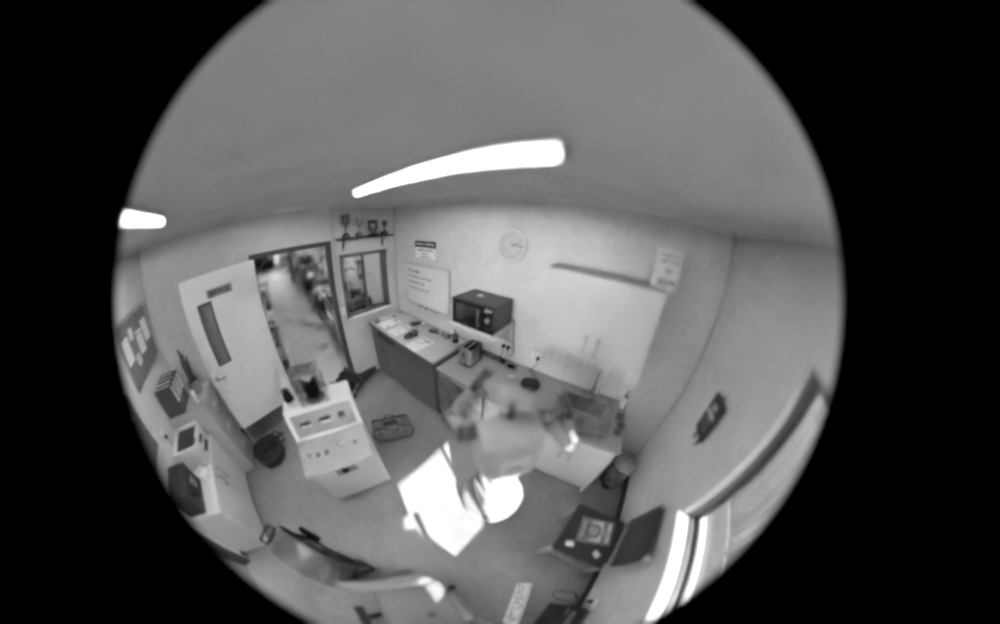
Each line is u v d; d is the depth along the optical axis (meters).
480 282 2.237
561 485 1.546
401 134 0.527
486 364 2.184
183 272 0.678
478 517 1.205
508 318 2.026
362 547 0.778
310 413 1.142
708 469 0.447
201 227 0.786
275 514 0.660
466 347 2.202
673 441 0.996
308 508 0.926
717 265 0.910
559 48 0.157
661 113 0.224
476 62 0.218
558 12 0.084
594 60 0.161
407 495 1.409
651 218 1.166
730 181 0.300
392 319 3.008
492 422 1.051
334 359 3.264
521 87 0.288
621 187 0.898
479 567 0.786
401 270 3.046
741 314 0.655
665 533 0.384
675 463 0.803
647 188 0.771
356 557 0.661
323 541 0.677
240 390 1.253
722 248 0.854
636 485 1.143
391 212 2.787
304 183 0.894
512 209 1.814
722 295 0.917
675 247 1.106
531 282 1.896
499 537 1.071
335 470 1.081
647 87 0.172
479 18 0.114
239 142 0.228
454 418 1.223
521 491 1.414
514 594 0.511
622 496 1.234
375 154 0.683
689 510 0.375
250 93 0.104
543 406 1.624
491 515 1.190
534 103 0.343
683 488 0.548
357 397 2.550
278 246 1.644
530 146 0.561
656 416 1.388
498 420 1.065
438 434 2.188
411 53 0.181
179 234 0.549
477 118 0.444
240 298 1.303
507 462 0.947
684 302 1.139
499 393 1.050
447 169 0.799
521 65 0.218
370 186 1.150
